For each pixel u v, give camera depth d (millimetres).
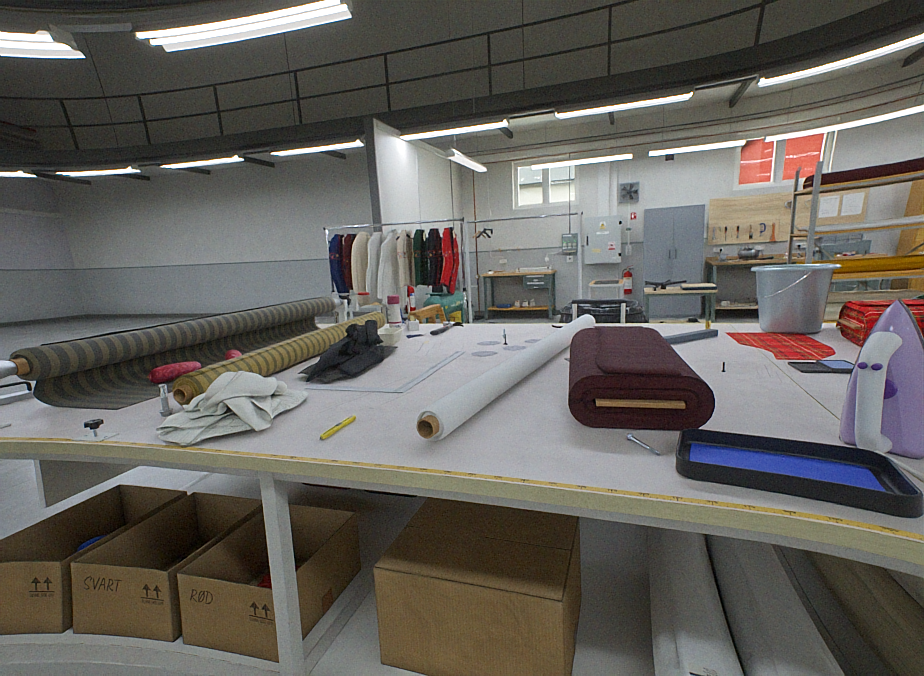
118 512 1952
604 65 8460
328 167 10447
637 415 1118
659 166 8463
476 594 1152
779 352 1774
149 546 1684
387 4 9445
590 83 7300
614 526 1827
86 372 1723
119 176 11368
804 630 1147
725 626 1195
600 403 1109
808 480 804
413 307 7150
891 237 7719
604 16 8340
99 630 1493
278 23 3319
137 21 3568
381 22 9541
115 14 3609
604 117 8450
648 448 1006
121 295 12979
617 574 1569
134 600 1439
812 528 754
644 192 8605
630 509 836
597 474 917
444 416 1089
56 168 9166
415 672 1249
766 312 2123
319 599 1438
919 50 7194
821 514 770
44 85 12338
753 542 1424
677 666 1056
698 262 8111
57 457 1341
